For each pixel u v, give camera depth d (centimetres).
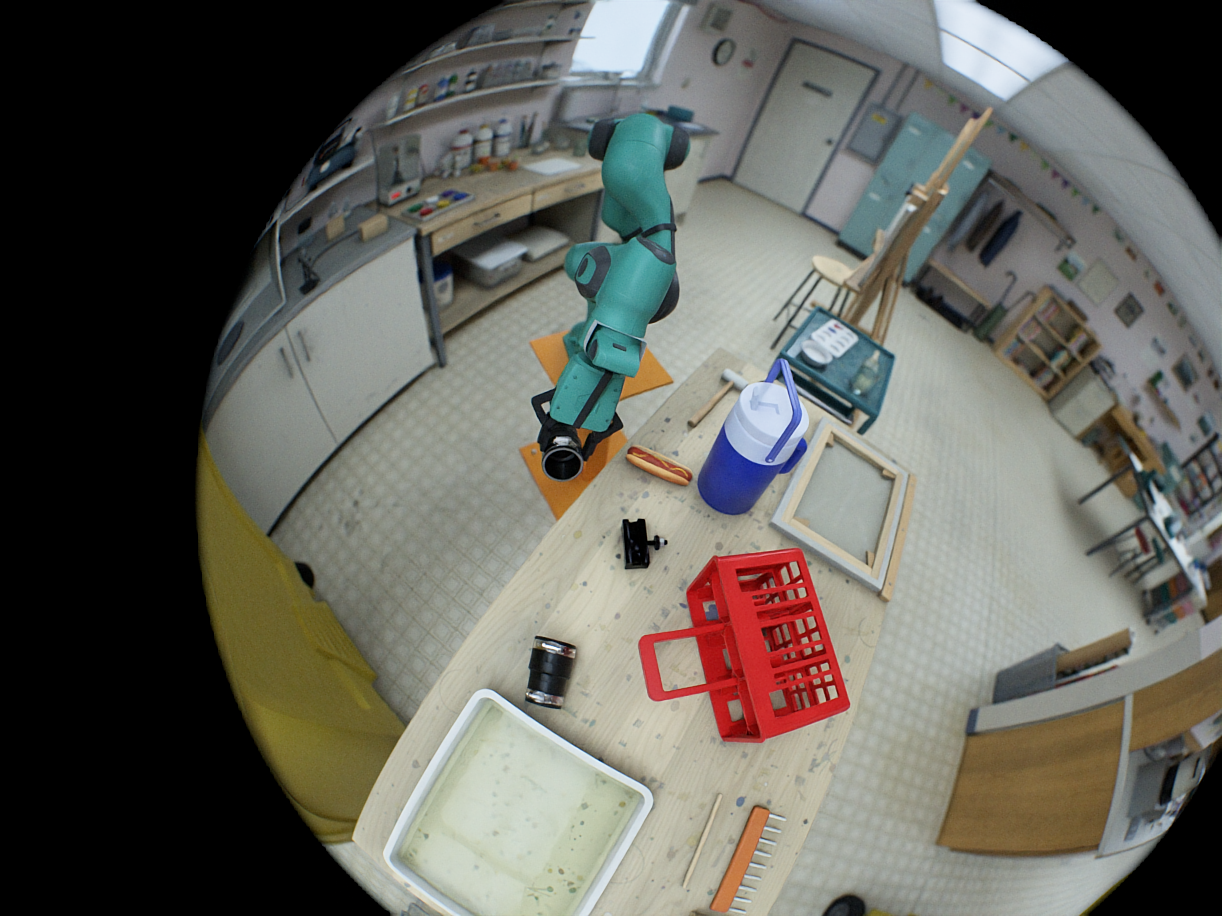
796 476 98.8
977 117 253.0
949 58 147.2
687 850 52.6
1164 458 358.8
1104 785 77.3
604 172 55.9
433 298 134.0
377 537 119.9
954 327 404.1
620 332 54.0
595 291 54.0
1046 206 286.2
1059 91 78.8
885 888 112.6
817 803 63.4
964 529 232.5
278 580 63.7
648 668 58.0
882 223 361.3
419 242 110.2
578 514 77.5
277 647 41.5
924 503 230.2
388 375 131.1
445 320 159.8
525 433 165.7
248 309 53.0
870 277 157.3
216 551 27.3
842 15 152.8
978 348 401.4
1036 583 235.3
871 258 187.2
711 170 386.7
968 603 203.7
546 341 115.9
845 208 396.7
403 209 105.5
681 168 243.3
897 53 211.2
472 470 148.6
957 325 409.8
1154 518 219.1
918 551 209.2
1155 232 149.4
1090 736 98.2
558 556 72.0
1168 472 376.7
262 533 63.8
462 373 168.4
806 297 223.5
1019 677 170.2
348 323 96.2
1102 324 335.8
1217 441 298.7
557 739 51.6
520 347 187.9
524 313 200.7
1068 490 324.0
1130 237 244.8
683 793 58.1
